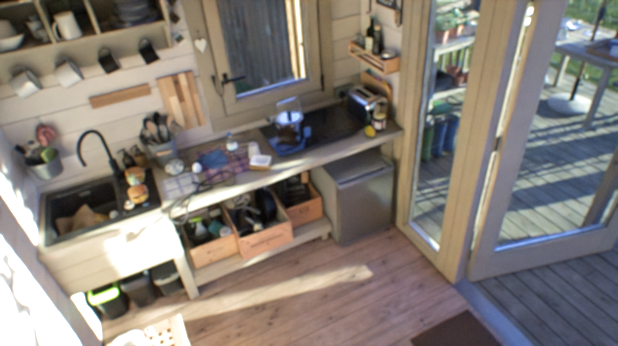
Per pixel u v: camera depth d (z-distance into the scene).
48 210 2.357
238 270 3.074
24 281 1.850
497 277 2.860
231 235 2.852
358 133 2.766
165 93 2.492
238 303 2.847
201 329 2.710
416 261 3.020
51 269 2.184
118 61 2.288
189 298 2.909
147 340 2.121
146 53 2.256
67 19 1.929
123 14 1.986
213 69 2.553
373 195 2.977
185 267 2.710
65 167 2.490
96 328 2.678
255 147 2.574
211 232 2.987
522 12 1.754
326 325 2.668
